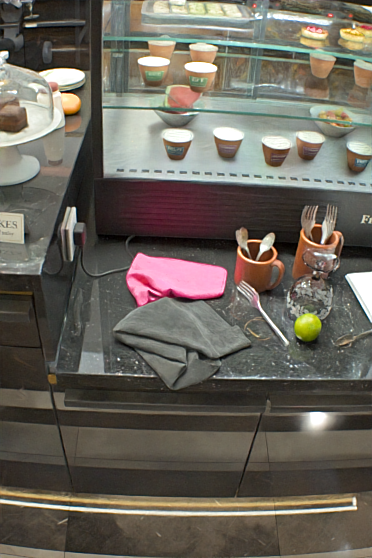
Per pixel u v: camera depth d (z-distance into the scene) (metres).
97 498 1.457
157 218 1.261
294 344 1.067
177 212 1.250
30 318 0.918
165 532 1.389
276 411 1.057
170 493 1.355
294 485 1.341
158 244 1.297
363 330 1.108
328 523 1.422
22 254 0.856
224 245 1.309
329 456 1.244
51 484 1.331
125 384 1.000
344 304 1.168
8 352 0.978
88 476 1.295
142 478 1.298
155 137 1.358
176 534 1.386
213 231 1.287
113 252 1.263
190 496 1.369
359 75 1.320
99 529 1.382
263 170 1.254
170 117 1.363
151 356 1.006
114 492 1.353
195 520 1.424
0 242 0.878
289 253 1.300
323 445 1.207
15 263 0.837
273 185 1.210
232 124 1.452
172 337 1.020
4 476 1.312
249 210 1.248
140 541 1.363
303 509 1.459
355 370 1.020
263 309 1.142
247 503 1.472
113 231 1.284
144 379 0.990
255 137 1.395
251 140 1.379
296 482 1.329
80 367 0.991
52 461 1.247
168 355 0.992
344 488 1.370
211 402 1.047
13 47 3.212
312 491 1.371
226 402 1.049
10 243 0.877
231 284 1.198
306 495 1.386
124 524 1.400
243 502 1.474
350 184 1.233
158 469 1.266
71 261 1.157
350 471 1.303
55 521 1.387
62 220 0.996
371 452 1.242
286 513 1.449
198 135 1.381
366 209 1.244
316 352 1.053
